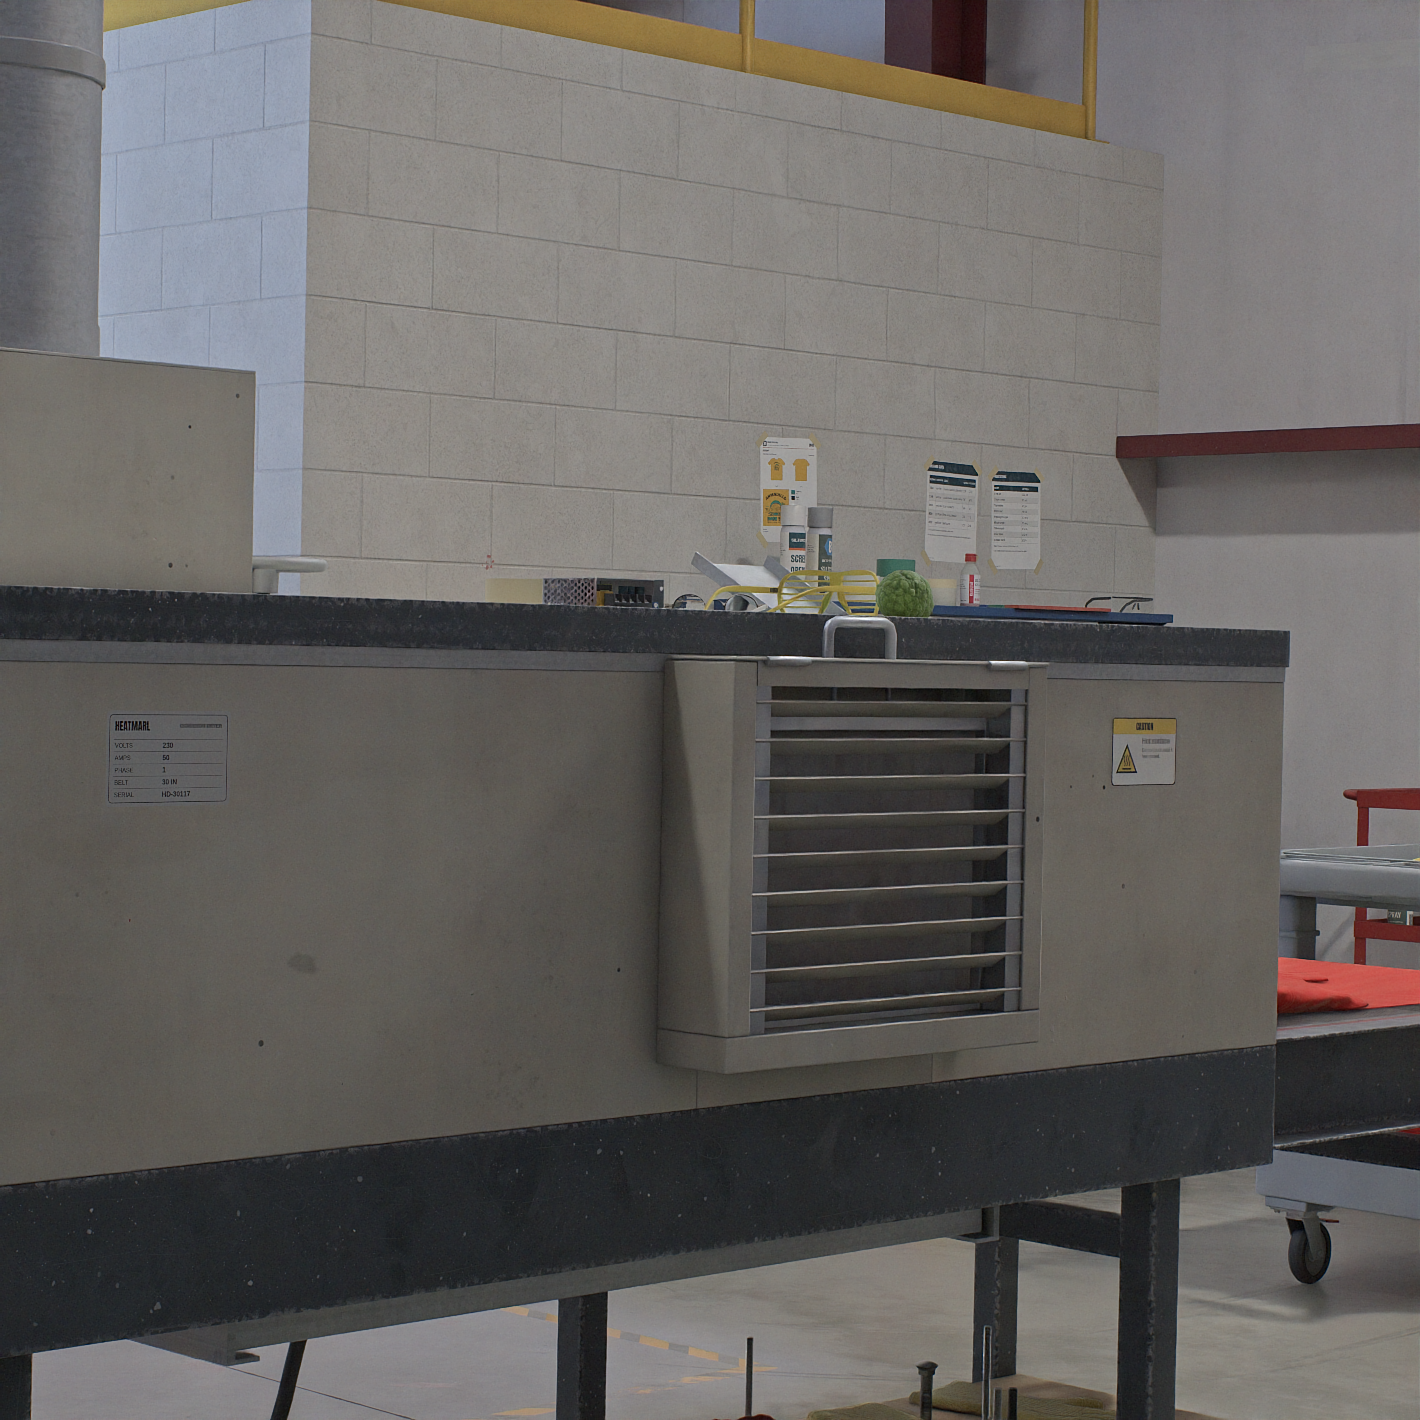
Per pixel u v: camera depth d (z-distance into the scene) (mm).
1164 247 9979
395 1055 2589
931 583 8963
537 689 2683
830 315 8985
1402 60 9377
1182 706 3276
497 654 2653
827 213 8967
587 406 8374
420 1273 2612
